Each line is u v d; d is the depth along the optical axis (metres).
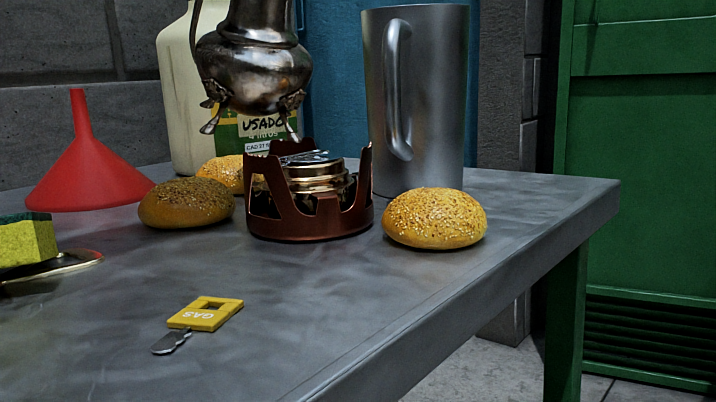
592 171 1.680
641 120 1.596
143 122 0.761
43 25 0.649
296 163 0.460
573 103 1.656
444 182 0.525
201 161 0.644
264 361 0.250
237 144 0.647
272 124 0.671
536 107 1.874
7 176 0.639
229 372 0.242
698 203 1.589
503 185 0.571
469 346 2.018
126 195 0.552
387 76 0.446
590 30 1.577
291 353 0.255
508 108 1.814
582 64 1.606
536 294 2.104
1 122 0.628
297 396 0.222
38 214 0.347
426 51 0.487
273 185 0.400
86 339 0.278
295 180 0.414
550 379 0.637
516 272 0.378
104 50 0.708
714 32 1.464
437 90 0.499
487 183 0.583
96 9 0.694
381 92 0.510
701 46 1.483
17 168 0.647
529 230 0.421
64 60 0.672
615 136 1.633
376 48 0.502
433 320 0.293
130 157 0.753
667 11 1.509
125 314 0.304
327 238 0.410
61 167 0.551
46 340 0.279
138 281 0.350
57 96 0.671
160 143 0.785
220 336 0.274
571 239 0.466
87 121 0.565
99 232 0.460
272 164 0.396
